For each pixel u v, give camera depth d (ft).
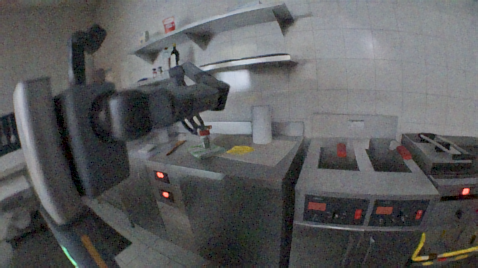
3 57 3.039
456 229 2.289
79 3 5.672
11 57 3.453
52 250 3.597
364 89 3.373
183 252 4.605
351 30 3.127
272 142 3.973
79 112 1.120
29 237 3.670
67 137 1.154
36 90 0.818
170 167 3.317
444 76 2.307
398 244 1.703
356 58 3.269
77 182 1.302
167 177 3.566
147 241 4.963
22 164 4.282
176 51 4.574
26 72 4.390
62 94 1.056
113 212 6.351
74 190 1.162
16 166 4.056
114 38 6.431
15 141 4.197
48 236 4.160
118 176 1.567
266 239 2.909
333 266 2.247
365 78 3.299
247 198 2.828
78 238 1.056
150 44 4.475
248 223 2.972
